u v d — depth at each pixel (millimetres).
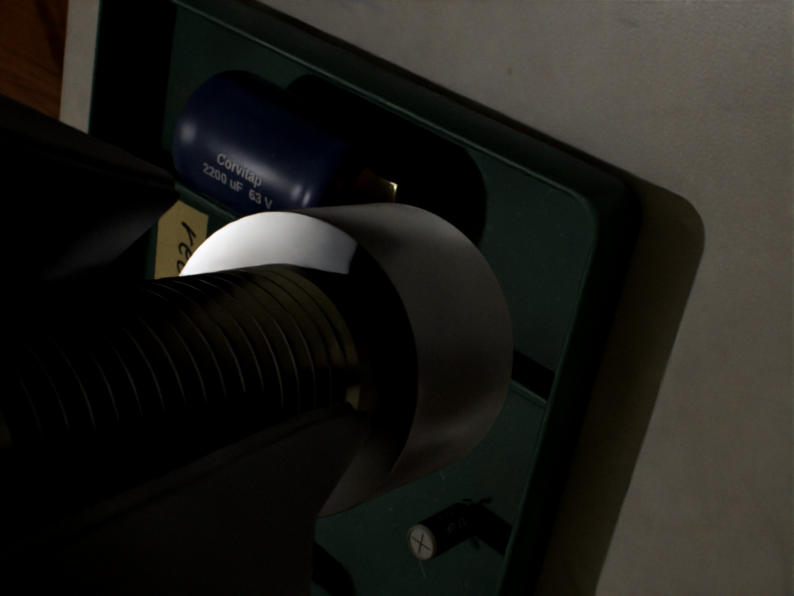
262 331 117
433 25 297
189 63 347
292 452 94
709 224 265
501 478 311
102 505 67
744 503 274
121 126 361
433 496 327
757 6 248
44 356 98
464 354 135
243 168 297
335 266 130
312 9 319
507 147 274
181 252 366
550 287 290
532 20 280
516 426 305
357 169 292
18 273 111
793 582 271
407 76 305
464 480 319
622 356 285
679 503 284
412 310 128
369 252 128
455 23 293
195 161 306
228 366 112
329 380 123
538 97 283
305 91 323
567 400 280
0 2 1665
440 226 144
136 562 65
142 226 121
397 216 141
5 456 92
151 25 351
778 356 262
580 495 301
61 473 96
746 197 258
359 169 292
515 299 296
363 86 290
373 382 129
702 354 272
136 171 113
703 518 281
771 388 264
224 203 308
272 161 292
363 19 309
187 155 308
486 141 275
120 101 357
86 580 60
